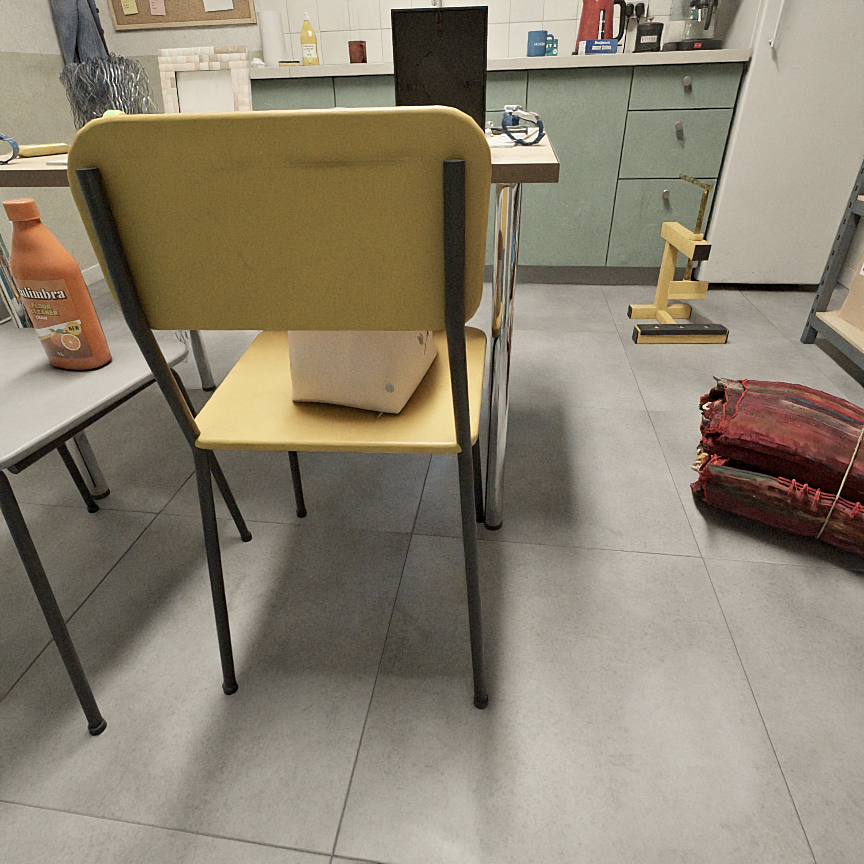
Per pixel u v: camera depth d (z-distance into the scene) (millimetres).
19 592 1099
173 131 483
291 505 1306
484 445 1498
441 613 1026
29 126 2473
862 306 1780
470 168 480
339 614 1031
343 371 690
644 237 2442
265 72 2282
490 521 1200
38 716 879
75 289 826
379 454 1475
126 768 807
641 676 907
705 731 828
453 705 874
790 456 1065
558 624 998
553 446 1484
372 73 2229
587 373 1847
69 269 813
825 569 1090
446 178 471
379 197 499
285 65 2566
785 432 1067
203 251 537
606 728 836
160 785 786
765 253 2381
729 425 1129
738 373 1815
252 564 1146
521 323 2242
